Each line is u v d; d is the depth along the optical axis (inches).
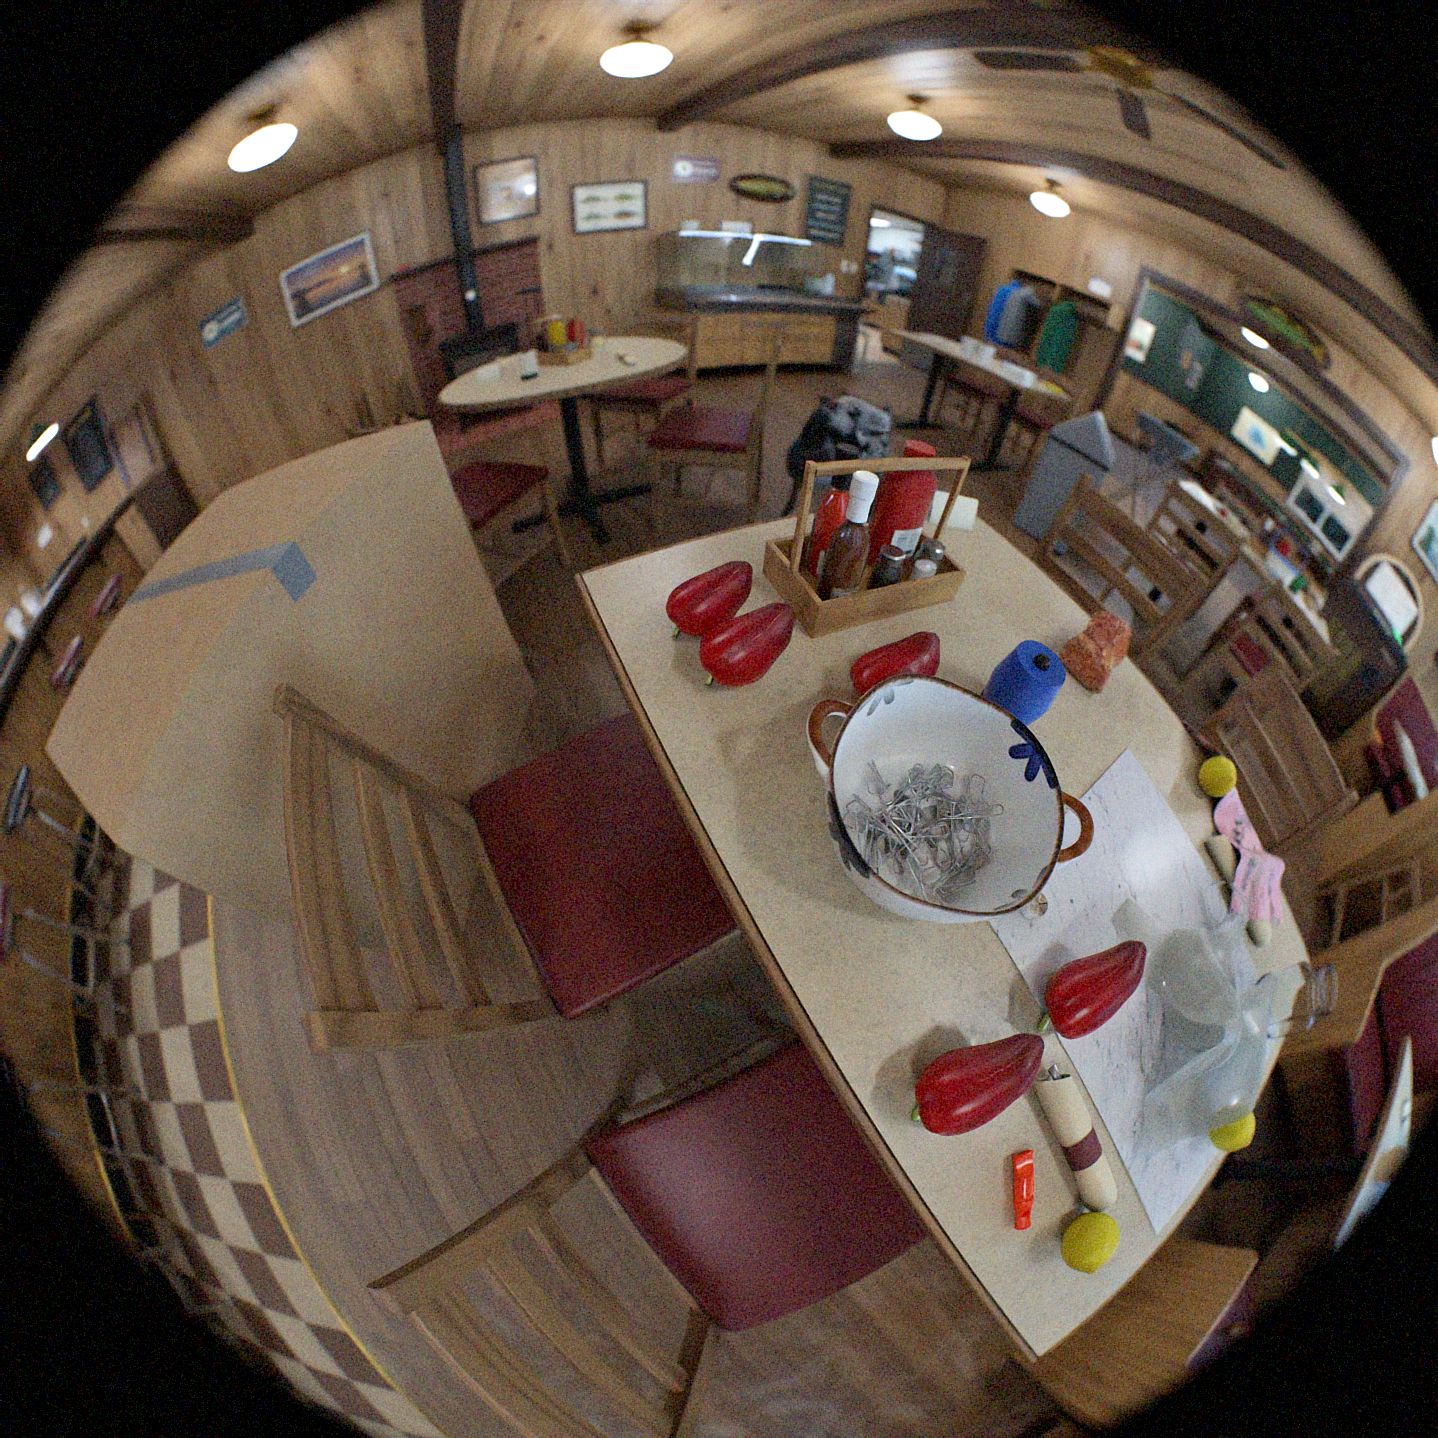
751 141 71.07
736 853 15.79
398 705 29.61
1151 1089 9.35
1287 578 37.03
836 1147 17.69
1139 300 69.68
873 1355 12.74
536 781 29.44
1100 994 10.15
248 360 57.83
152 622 14.32
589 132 54.53
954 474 99.35
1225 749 25.99
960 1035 12.10
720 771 17.55
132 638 13.60
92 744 8.76
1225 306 41.21
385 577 26.10
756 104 46.69
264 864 16.40
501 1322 13.63
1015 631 22.92
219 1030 24.92
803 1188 16.19
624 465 91.37
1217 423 149.73
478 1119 28.69
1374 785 35.96
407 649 30.03
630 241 96.99
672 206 89.56
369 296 70.53
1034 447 96.13
